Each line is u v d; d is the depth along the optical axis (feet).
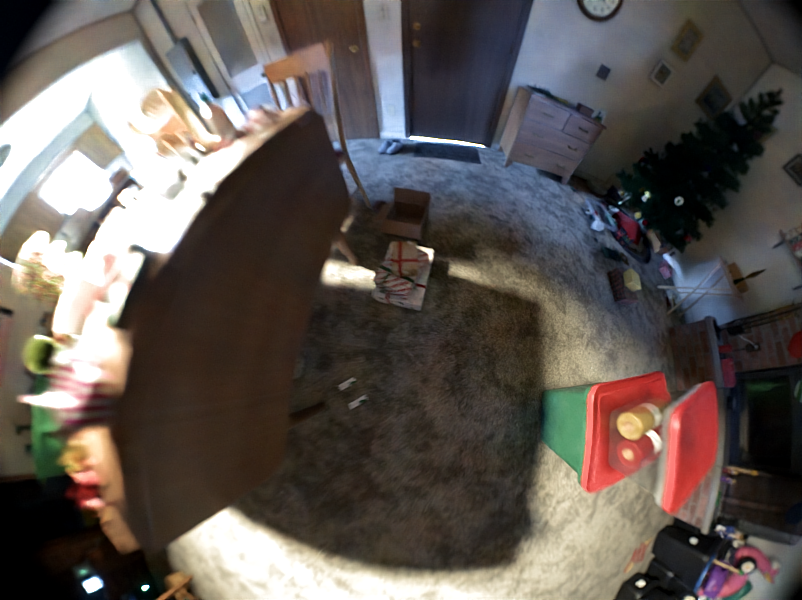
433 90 3.512
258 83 2.465
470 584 0.989
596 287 3.168
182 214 0.401
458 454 2.064
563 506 1.574
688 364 2.036
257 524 1.189
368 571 1.100
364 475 1.883
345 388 2.363
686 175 1.480
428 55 2.538
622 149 3.370
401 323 2.766
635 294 2.798
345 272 3.058
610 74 1.599
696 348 1.897
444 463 2.009
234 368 0.707
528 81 2.732
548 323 2.834
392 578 1.060
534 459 1.987
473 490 1.831
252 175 0.658
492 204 3.869
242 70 1.872
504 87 3.069
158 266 0.325
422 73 3.038
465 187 4.069
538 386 2.439
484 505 1.717
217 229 0.552
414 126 4.725
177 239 0.392
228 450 0.542
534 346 2.682
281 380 1.119
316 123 0.976
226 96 2.379
